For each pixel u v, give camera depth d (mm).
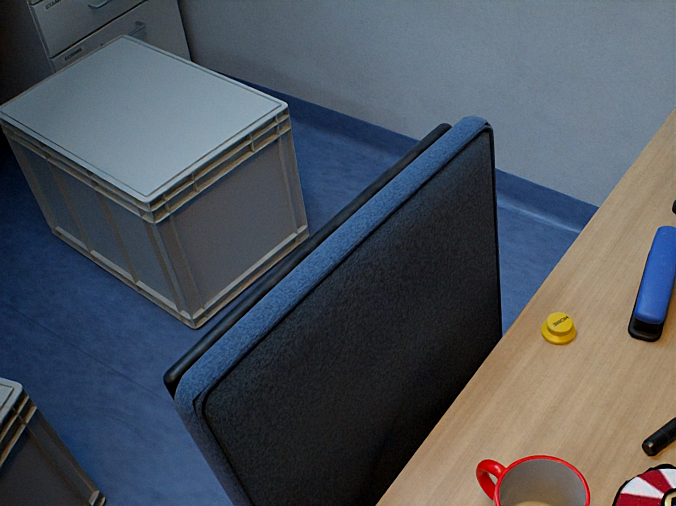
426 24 1828
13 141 1729
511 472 711
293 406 692
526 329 920
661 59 1604
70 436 1646
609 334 920
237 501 697
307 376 699
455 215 798
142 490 1580
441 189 761
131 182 1531
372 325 757
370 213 703
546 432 838
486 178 828
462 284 885
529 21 1689
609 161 1876
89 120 1656
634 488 661
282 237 1951
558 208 2068
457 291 883
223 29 2169
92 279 1923
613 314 939
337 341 717
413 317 827
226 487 680
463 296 901
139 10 2009
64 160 1611
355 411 799
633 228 1029
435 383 924
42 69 1888
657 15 1532
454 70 1895
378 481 907
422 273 797
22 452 1270
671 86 1641
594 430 841
